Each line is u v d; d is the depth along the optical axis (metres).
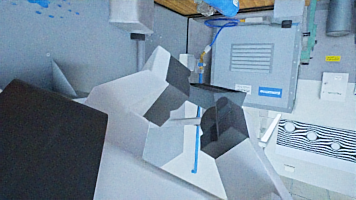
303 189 3.763
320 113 3.767
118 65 0.716
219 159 0.079
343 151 3.599
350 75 3.479
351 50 3.443
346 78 3.396
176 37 1.010
